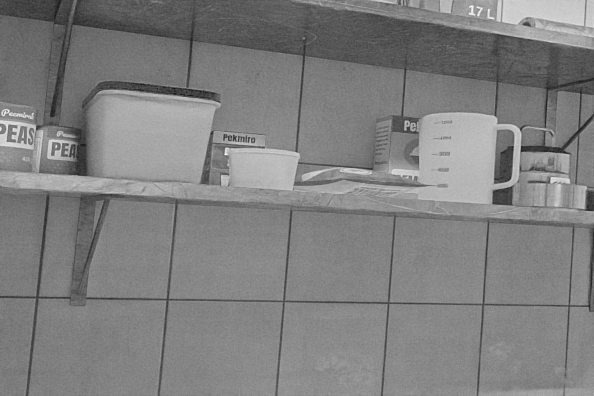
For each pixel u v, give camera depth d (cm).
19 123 97.9
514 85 151.9
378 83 141.4
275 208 123.0
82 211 121.4
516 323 149.9
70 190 92.4
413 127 133.9
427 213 109.5
